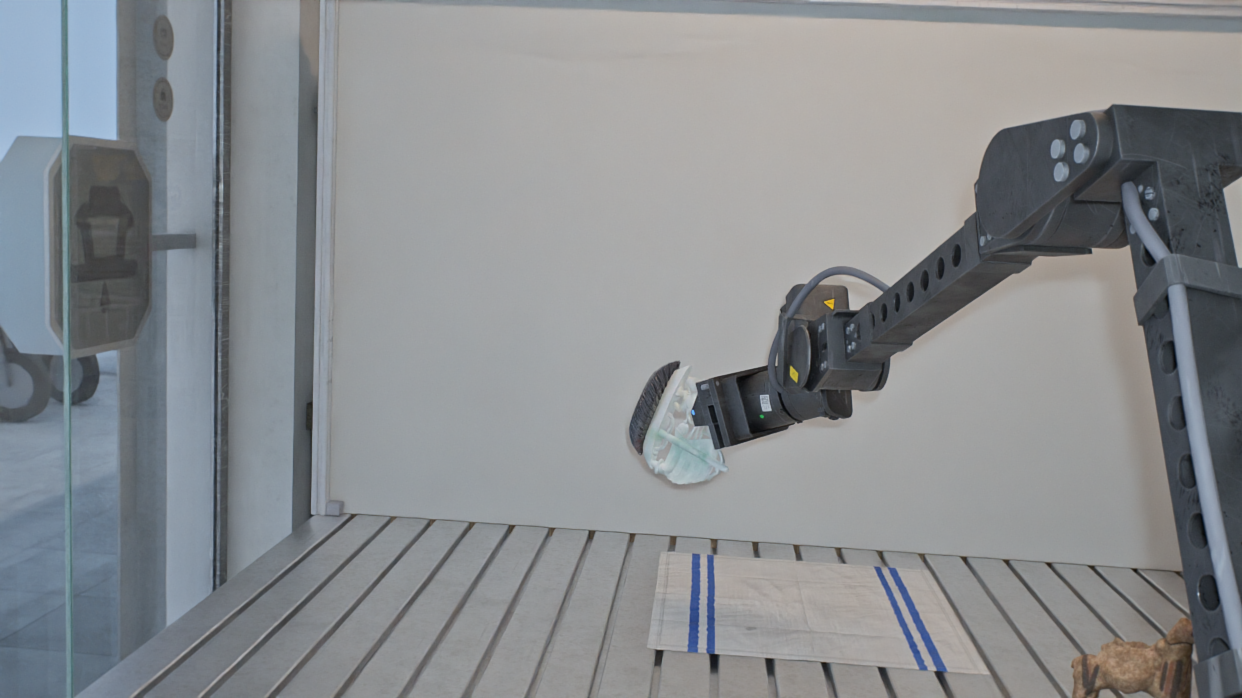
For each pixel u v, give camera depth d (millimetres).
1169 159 557
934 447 1534
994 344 1512
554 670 1101
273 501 1715
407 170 1547
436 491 1595
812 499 1555
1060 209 632
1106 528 1528
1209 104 1456
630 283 1541
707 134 1510
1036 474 1527
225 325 1677
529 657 1130
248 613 1210
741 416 1135
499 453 1582
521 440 1577
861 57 1483
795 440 1547
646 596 1325
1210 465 493
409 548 1493
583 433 1569
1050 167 604
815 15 1482
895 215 1503
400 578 1345
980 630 1268
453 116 1534
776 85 1496
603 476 1574
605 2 1501
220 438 1685
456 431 1583
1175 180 553
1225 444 513
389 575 1354
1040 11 1453
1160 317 563
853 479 1547
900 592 1381
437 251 1556
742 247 1523
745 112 1503
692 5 1492
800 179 1507
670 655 1153
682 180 1519
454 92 1530
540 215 1540
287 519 1716
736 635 1214
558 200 1535
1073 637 1265
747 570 1438
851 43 1482
